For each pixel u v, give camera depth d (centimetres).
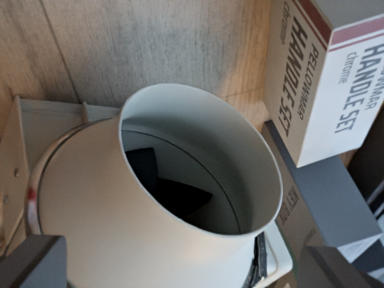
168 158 33.0
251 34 32.9
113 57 30.3
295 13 27.4
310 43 26.7
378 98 31.5
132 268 20.8
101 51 29.5
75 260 21.2
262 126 44.8
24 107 31.0
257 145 26.2
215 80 36.1
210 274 22.1
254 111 41.9
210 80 35.9
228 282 23.5
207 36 31.6
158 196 30.4
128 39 29.4
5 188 31.4
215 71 35.1
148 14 28.2
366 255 56.0
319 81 27.2
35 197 23.2
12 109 30.8
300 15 26.8
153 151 31.8
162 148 32.4
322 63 25.9
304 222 40.2
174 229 19.4
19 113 29.3
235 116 26.5
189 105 26.6
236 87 37.8
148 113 26.5
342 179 40.8
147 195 19.0
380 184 55.1
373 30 24.6
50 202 22.5
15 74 28.7
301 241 41.8
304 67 28.7
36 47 27.5
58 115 32.2
